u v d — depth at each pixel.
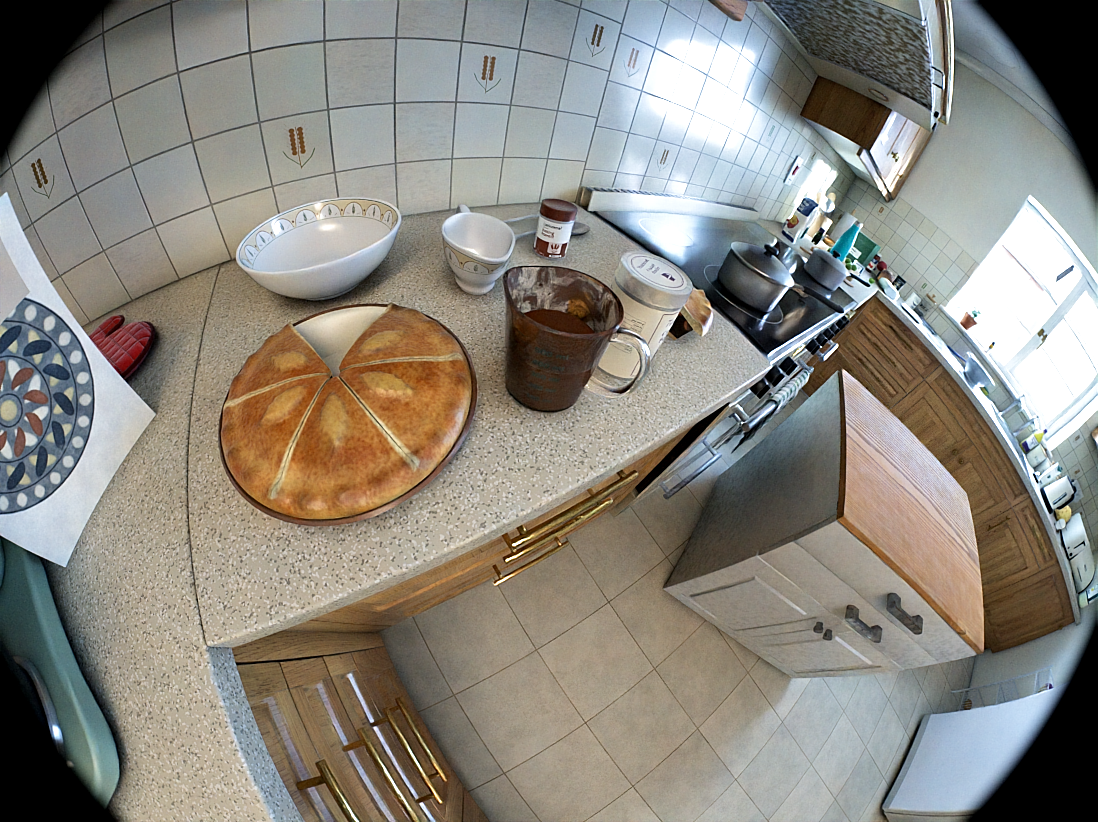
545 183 0.680
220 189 0.332
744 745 0.737
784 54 0.562
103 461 0.175
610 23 0.409
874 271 1.607
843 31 0.313
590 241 0.625
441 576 0.519
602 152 0.674
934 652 0.405
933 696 0.738
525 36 0.388
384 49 0.316
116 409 0.189
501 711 0.778
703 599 0.966
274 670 0.254
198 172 0.289
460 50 0.371
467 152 0.536
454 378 0.279
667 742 0.753
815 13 0.311
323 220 0.429
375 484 0.212
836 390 0.795
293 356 0.247
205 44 0.161
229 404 0.219
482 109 0.478
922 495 0.566
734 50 0.527
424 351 0.289
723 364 0.463
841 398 0.742
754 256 0.552
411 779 0.359
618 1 0.371
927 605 0.396
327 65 0.293
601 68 0.492
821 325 0.679
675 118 0.665
